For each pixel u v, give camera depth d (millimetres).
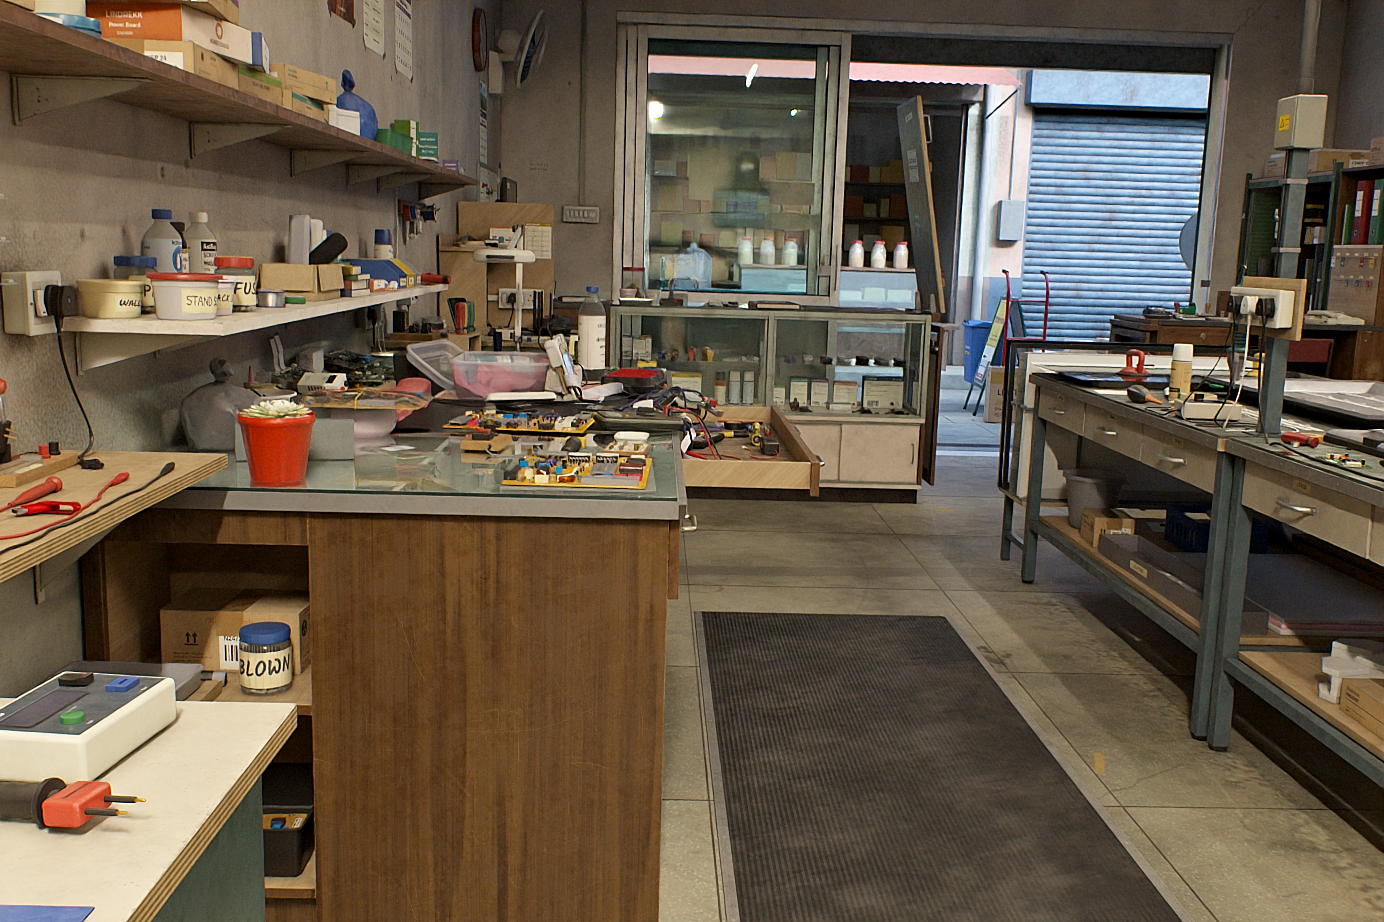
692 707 3394
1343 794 2961
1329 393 4022
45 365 1925
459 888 2159
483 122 6638
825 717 3344
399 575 2065
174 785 923
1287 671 3006
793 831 2683
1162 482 4839
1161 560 3977
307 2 3301
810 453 2780
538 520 2057
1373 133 7139
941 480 6930
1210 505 4830
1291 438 2997
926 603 4475
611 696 2111
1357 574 3888
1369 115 7184
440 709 2105
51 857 812
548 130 7409
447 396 3237
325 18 3482
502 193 5932
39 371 1906
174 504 2012
